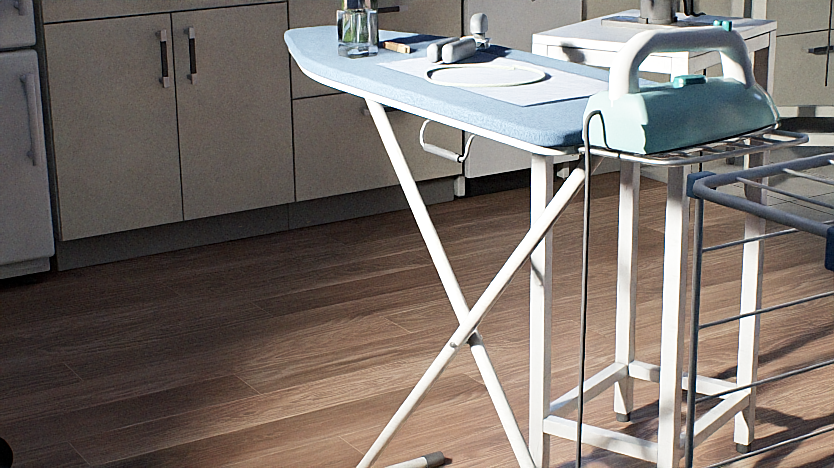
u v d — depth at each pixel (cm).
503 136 192.4
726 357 341.6
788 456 290.5
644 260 413.2
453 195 475.5
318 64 232.7
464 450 295.3
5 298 389.6
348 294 388.7
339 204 453.6
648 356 342.9
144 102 406.0
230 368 339.5
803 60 537.2
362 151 446.9
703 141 177.5
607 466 287.3
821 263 408.2
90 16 392.1
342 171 444.9
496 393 235.7
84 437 303.9
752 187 276.7
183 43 407.9
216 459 292.9
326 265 413.0
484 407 315.8
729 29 181.4
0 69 373.7
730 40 181.6
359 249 427.1
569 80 214.8
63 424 310.4
